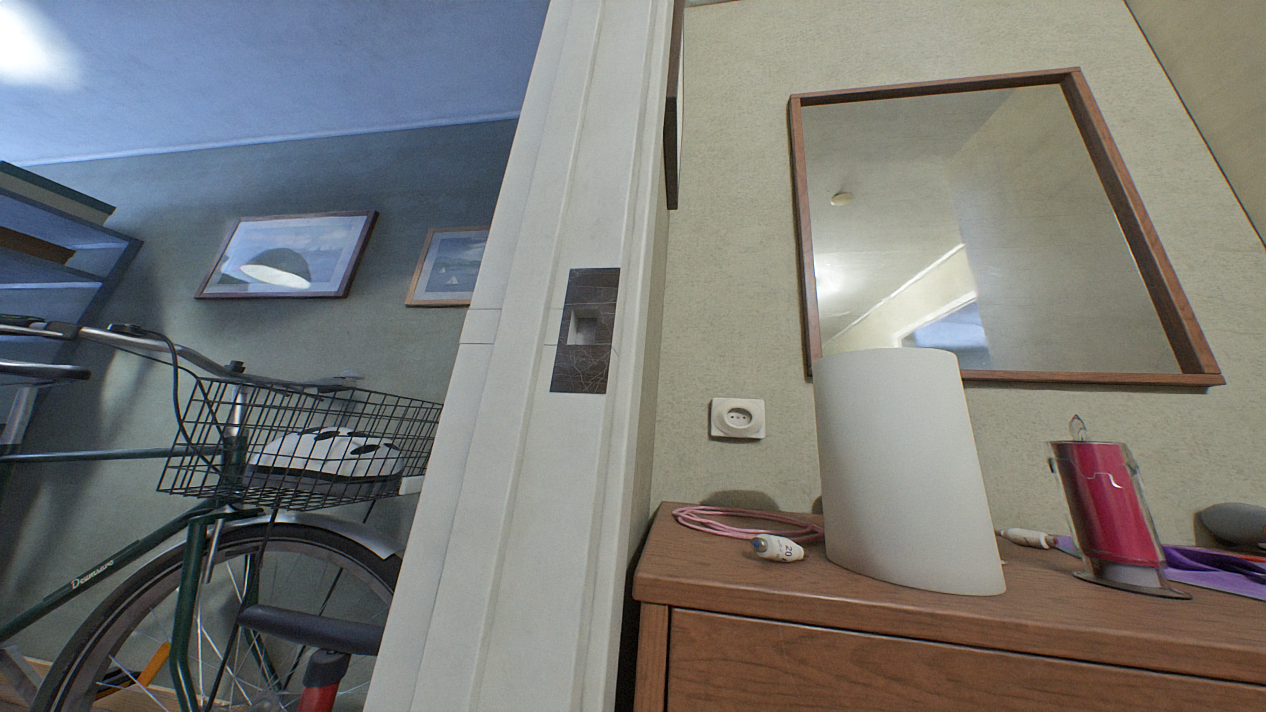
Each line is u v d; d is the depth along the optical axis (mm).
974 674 209
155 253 1495
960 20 869
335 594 924
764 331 681
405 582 200
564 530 196
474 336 247
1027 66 795
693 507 523
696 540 347
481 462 204
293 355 1206
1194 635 202
